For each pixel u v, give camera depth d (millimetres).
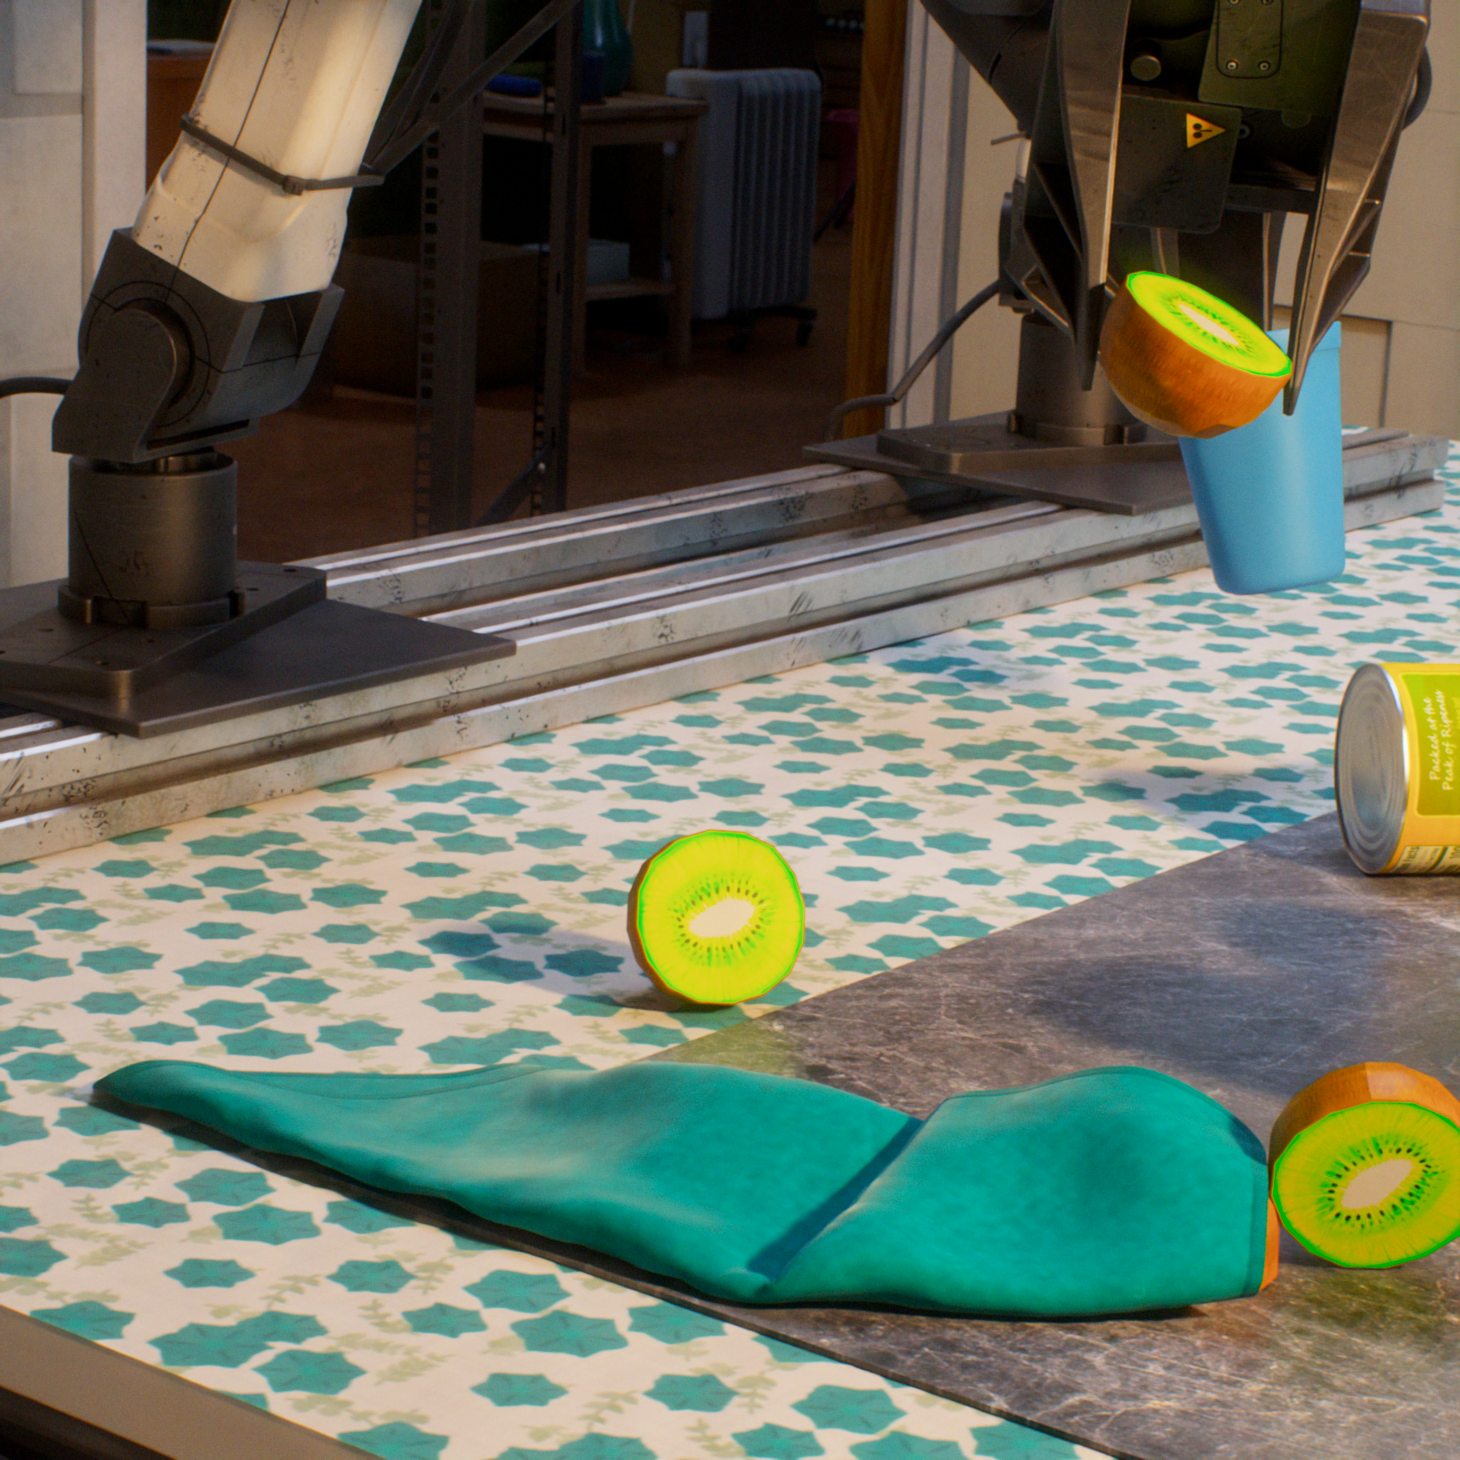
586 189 7898
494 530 1734
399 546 1690
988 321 3575
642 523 1770
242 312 1391
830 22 12538
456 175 3092
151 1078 1095
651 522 1774
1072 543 1822
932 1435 911
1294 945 1300
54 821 1343
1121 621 1795
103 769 1356
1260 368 1120
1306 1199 1007
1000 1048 1182
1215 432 1130
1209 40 1149
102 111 2778
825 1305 979
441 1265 999
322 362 7539
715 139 8264
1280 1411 928
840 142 10882
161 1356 936
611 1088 1077
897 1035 1190
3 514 2803
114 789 1372
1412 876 1389
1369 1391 942
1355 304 3318
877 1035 1189
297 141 1378
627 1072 1079
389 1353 943
